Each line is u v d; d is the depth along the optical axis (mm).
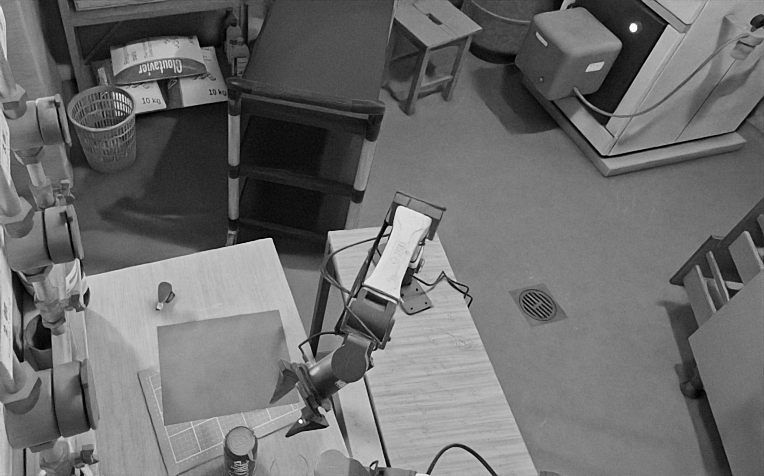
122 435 1268
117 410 1301
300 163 2318
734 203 2903
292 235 2509
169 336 1411
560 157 3066
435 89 3384
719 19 2457
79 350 1175
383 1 2497
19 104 937
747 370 1968
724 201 2909
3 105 931
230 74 3293
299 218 2538
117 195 2819
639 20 2612
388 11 2451
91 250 2616
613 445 2162
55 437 679
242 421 1289
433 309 1547
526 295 2548
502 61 3531
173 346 1395
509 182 2946
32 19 2496
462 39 3030
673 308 2525
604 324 2466
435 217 1172
